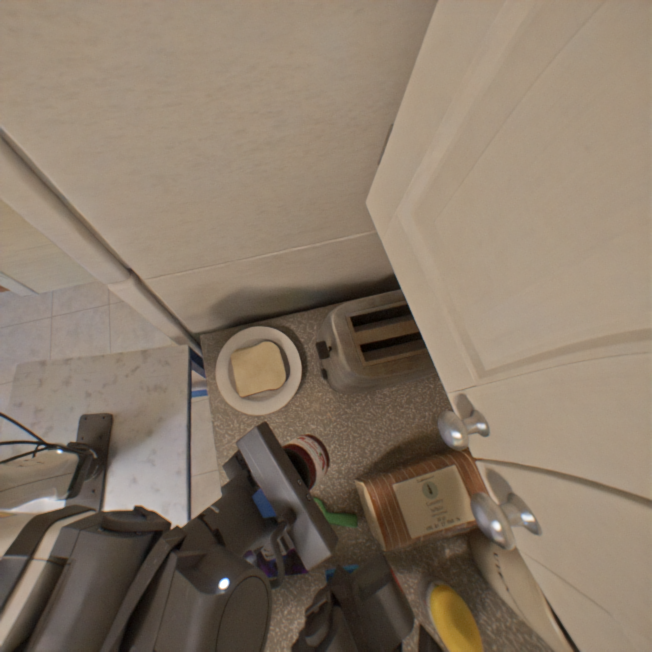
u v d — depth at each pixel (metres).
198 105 0.321
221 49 0.281
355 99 0.355
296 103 0.343
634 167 0.148
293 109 0.349
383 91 0.354
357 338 0.638
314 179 0.453
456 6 0.218
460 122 0.244
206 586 0.257
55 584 0.286
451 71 0.231
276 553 0.276
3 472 0.439
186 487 0.704
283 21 0.272
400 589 0.441
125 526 0.284
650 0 0.146
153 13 0.248
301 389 0.785
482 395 0.277
